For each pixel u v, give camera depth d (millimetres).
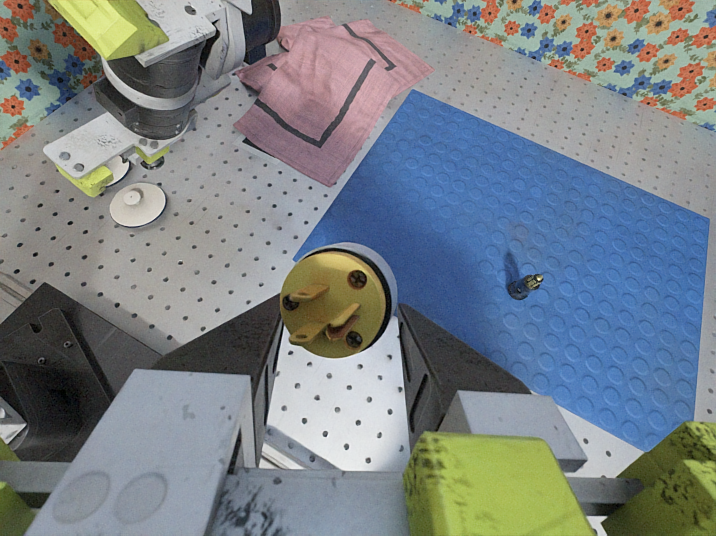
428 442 51
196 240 414
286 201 447
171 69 199
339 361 367
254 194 448
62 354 317
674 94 555
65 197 424
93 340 332
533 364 378
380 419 347
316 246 418
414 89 556
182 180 448
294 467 306
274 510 52
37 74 442
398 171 477
